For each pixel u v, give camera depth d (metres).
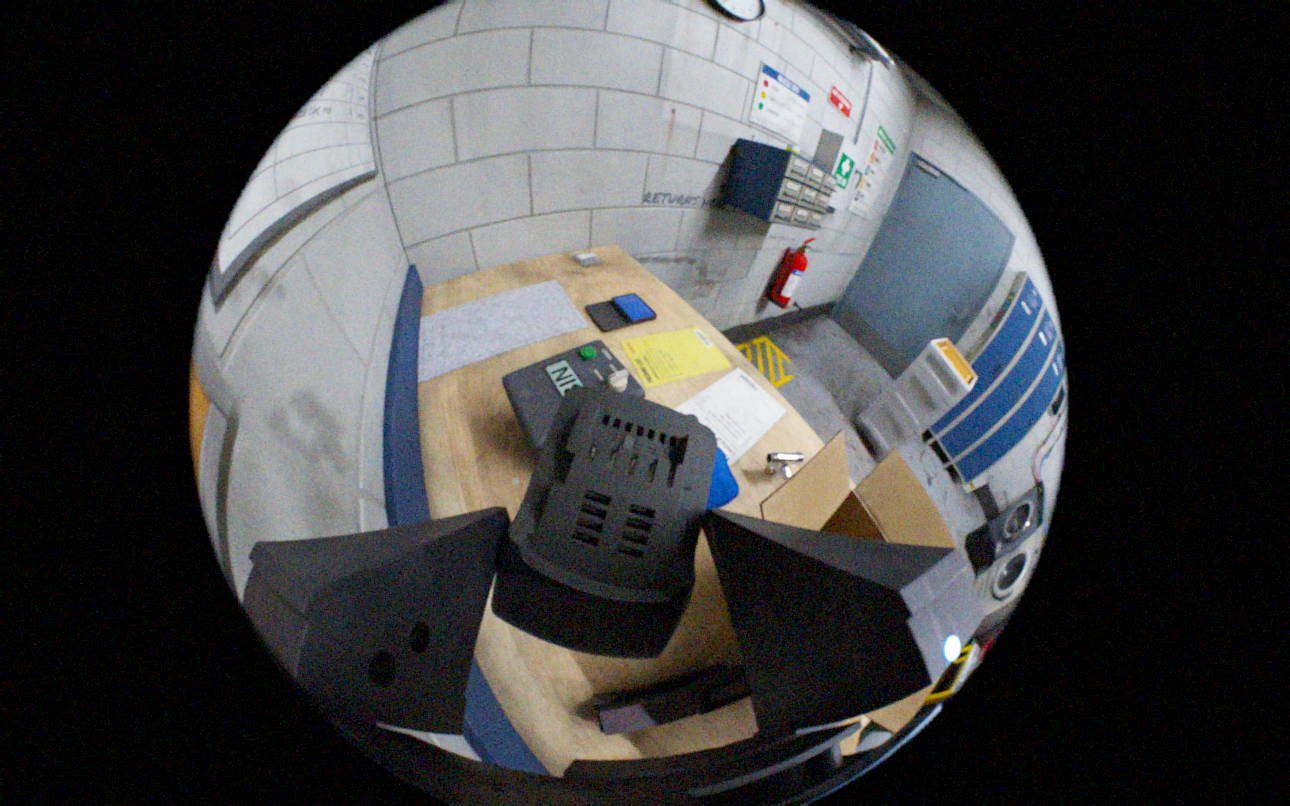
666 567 0.093
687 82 0.505
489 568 0.080
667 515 0.101
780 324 2.217
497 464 0.385
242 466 0.056
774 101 0.604
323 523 0.130
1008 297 0.643
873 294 2.047
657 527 0.099
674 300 0.706
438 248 0.628
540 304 0.634
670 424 0.123
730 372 0.557
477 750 0.097
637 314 0.623
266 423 0.092
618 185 0.754
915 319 1.717
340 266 0.235
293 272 0.130
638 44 0.358
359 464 0.223
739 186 0.859
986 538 0.774
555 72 0.380
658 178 0.788
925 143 0.713
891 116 0.649
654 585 0.090
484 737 0.115
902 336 1.905
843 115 0.680
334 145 0.128
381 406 0.316
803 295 2.024
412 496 0.290
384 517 0.232
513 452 0.401
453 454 0.384
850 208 1.348
